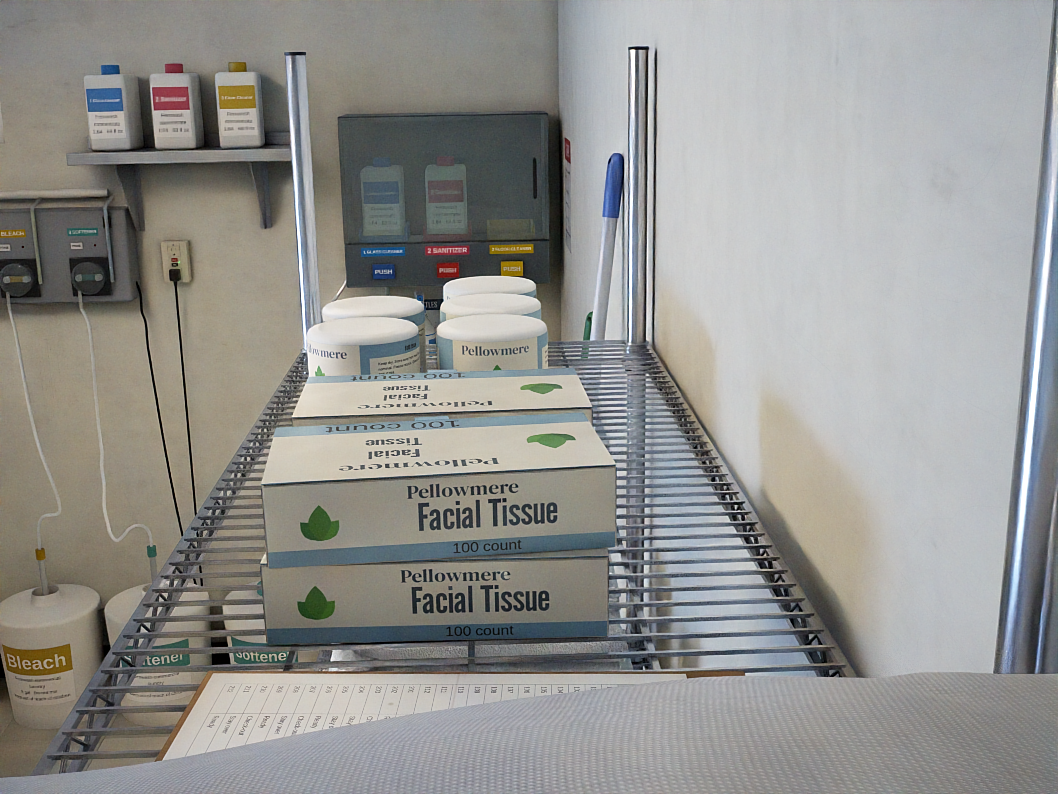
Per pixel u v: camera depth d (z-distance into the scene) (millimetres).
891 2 644
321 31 3342
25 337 3527
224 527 966
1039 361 411
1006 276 511
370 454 776
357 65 3370
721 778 174
